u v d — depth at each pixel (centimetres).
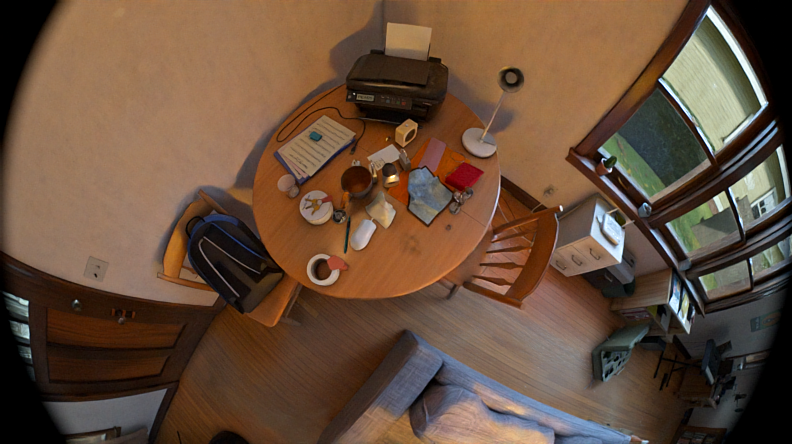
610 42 48.8
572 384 116.5
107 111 26.0
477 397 65.1
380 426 65.6
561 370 122.3
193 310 104.5
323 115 102.2
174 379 99.1
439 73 89.0
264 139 102.1
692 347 74.4
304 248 80.8
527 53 82.5
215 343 123.7
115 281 46.6
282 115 103.1
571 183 124.3
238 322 132.0
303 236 82.4
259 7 53.2
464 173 87.9
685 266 71.6
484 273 151.2
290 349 128.7
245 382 115.6
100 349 33.6
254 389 114.4
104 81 19.9
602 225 100.1
